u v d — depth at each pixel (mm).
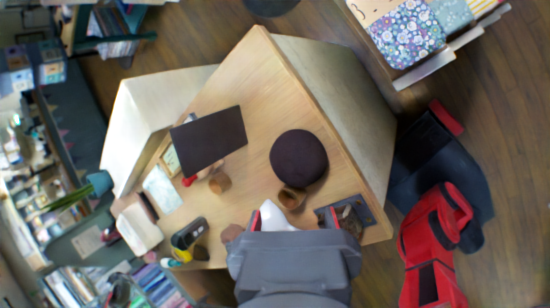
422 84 963
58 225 3089
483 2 326
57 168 2437
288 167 395
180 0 1463
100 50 1566
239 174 557
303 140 393
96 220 1835
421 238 584
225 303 3332
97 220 1842
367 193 408
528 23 581
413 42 232
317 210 472
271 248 181
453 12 300
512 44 658
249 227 228
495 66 740
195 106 544
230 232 611
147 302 3595
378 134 700
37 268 2553
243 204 596
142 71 2028
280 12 1152
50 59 1334
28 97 2206
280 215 520
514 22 616
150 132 668
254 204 574
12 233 2564
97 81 2704
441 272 446
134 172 937
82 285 2968
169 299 3933
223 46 1451
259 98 443
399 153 982
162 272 4097
